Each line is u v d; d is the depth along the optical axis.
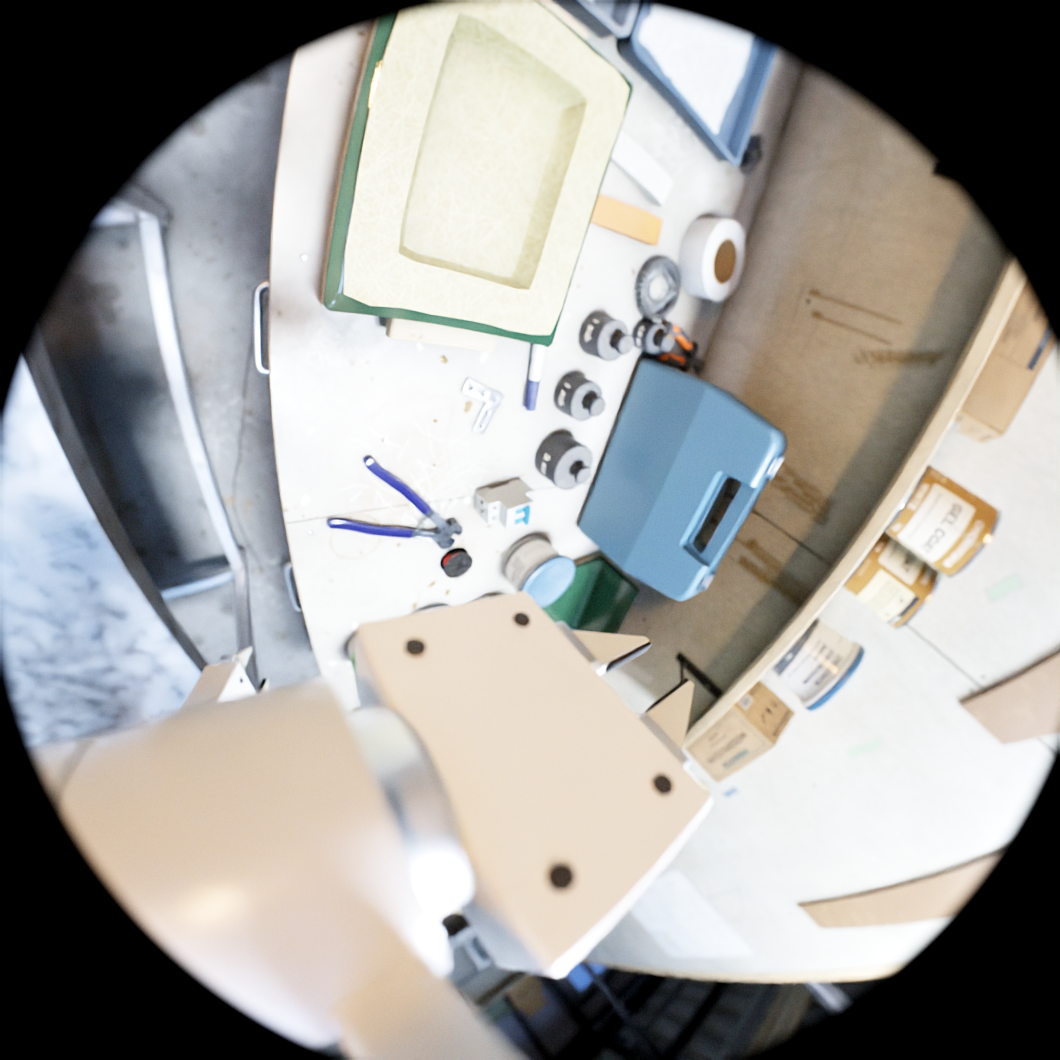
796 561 0.611
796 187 0.424
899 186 0.307
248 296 0.703
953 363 0.340
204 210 0.513
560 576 0.674
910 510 0.329
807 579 0.598
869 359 0.437
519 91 0.203
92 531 0.257
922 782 0.430
